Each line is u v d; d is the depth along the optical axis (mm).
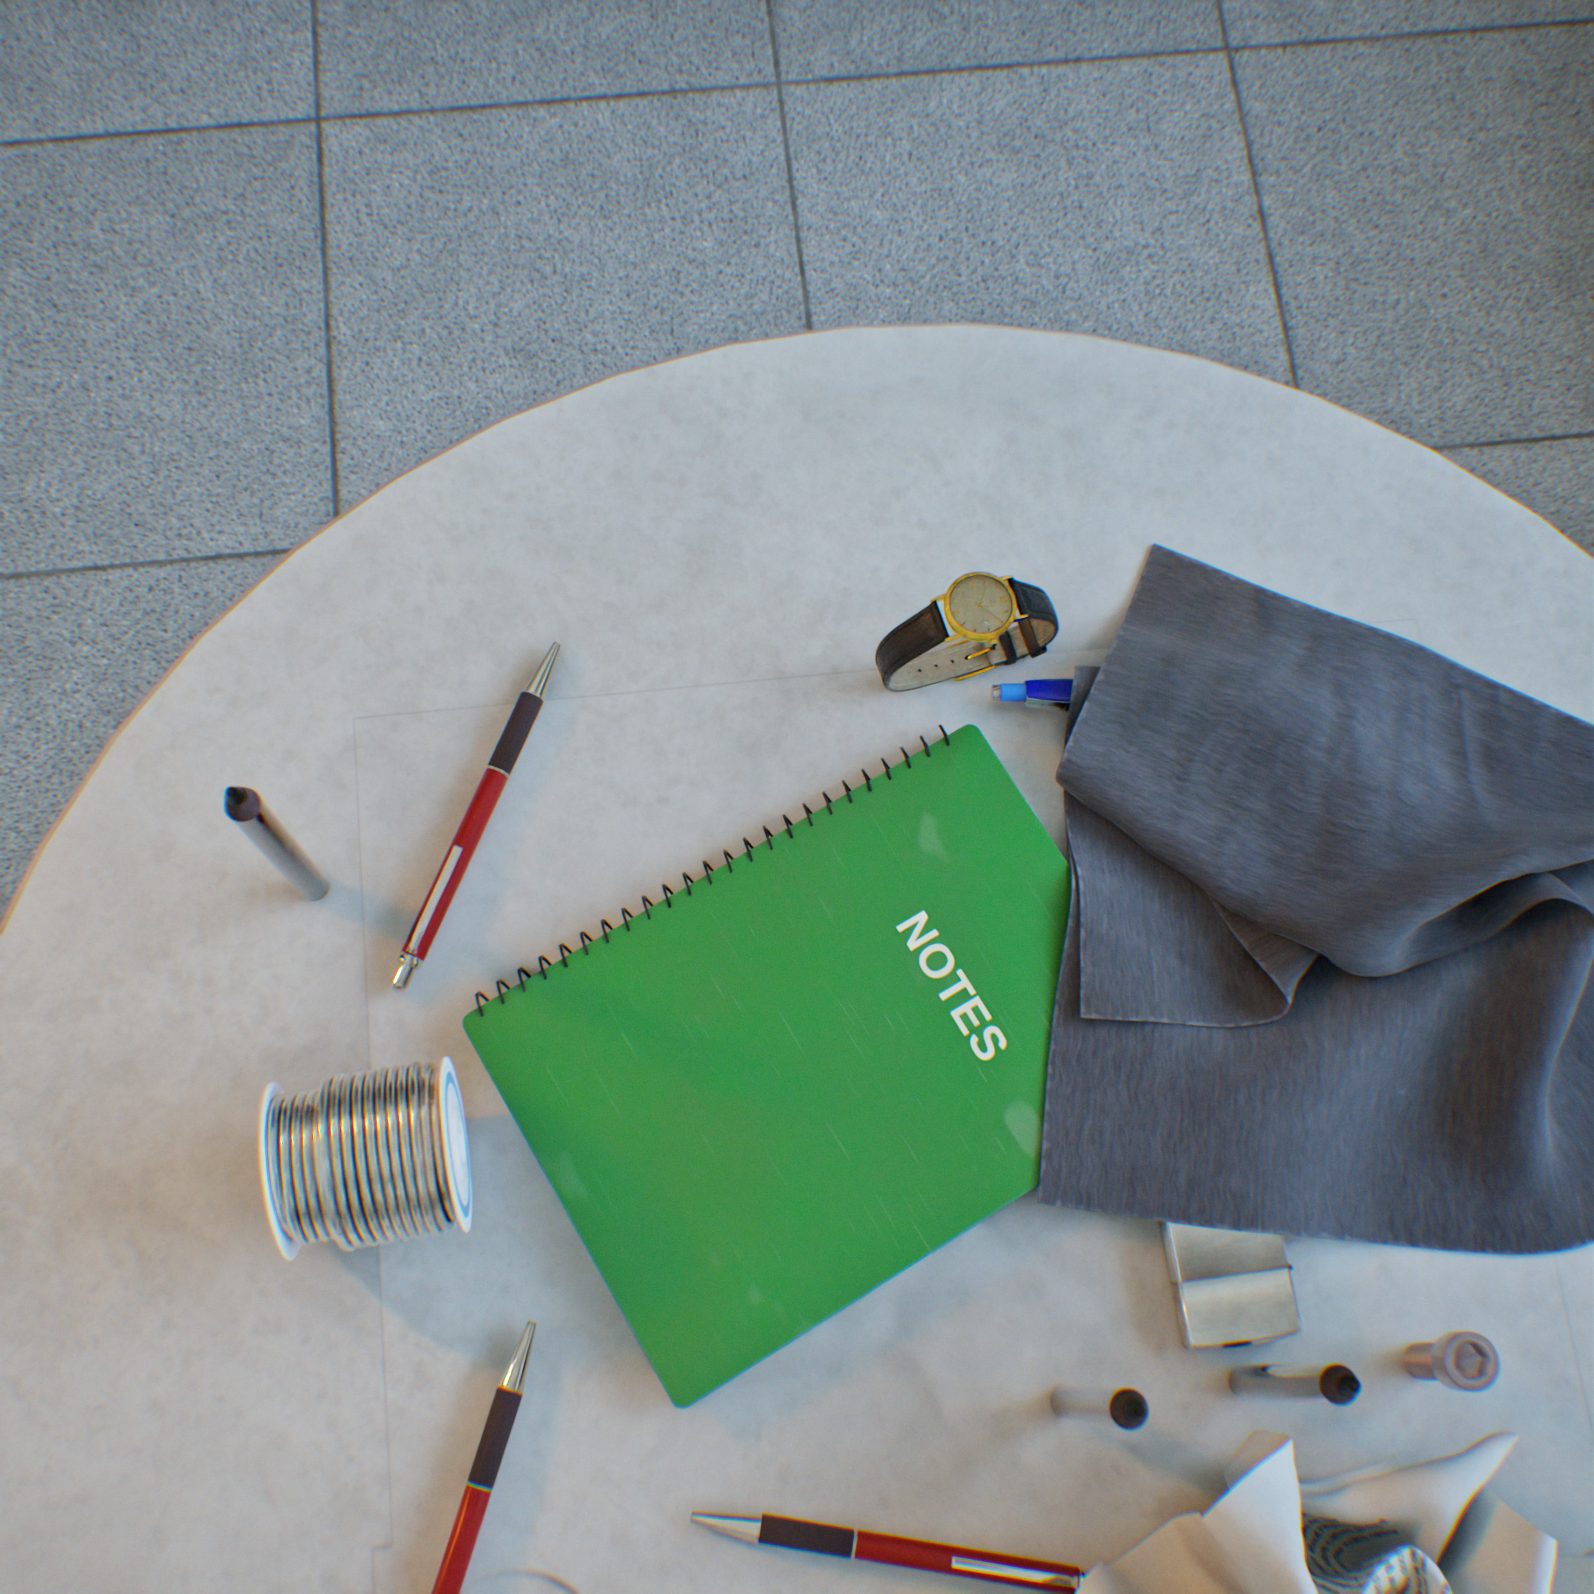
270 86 1374
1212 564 718
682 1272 628
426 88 1377
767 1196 636
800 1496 620
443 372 1312
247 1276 636
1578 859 653
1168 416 735
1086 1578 585
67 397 1300
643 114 1375
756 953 659
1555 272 1354
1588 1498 626
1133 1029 652
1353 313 1341
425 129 1367
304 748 689
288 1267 637
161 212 1343
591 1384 629
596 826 683
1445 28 1412
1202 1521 562
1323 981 664
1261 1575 553
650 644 704
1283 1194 639
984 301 1337
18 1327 630
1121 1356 635
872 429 731
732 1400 628
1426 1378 624
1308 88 1394
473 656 701
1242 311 1340
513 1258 640
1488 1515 573
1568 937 645
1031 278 1344
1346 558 720
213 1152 648
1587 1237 648
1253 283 1346
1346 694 692
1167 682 683
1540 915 656
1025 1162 641
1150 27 1406
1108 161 1372
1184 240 1355
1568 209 1370
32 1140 647
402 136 1365
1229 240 1356
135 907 671
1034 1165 641
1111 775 677
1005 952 661
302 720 692
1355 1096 649
